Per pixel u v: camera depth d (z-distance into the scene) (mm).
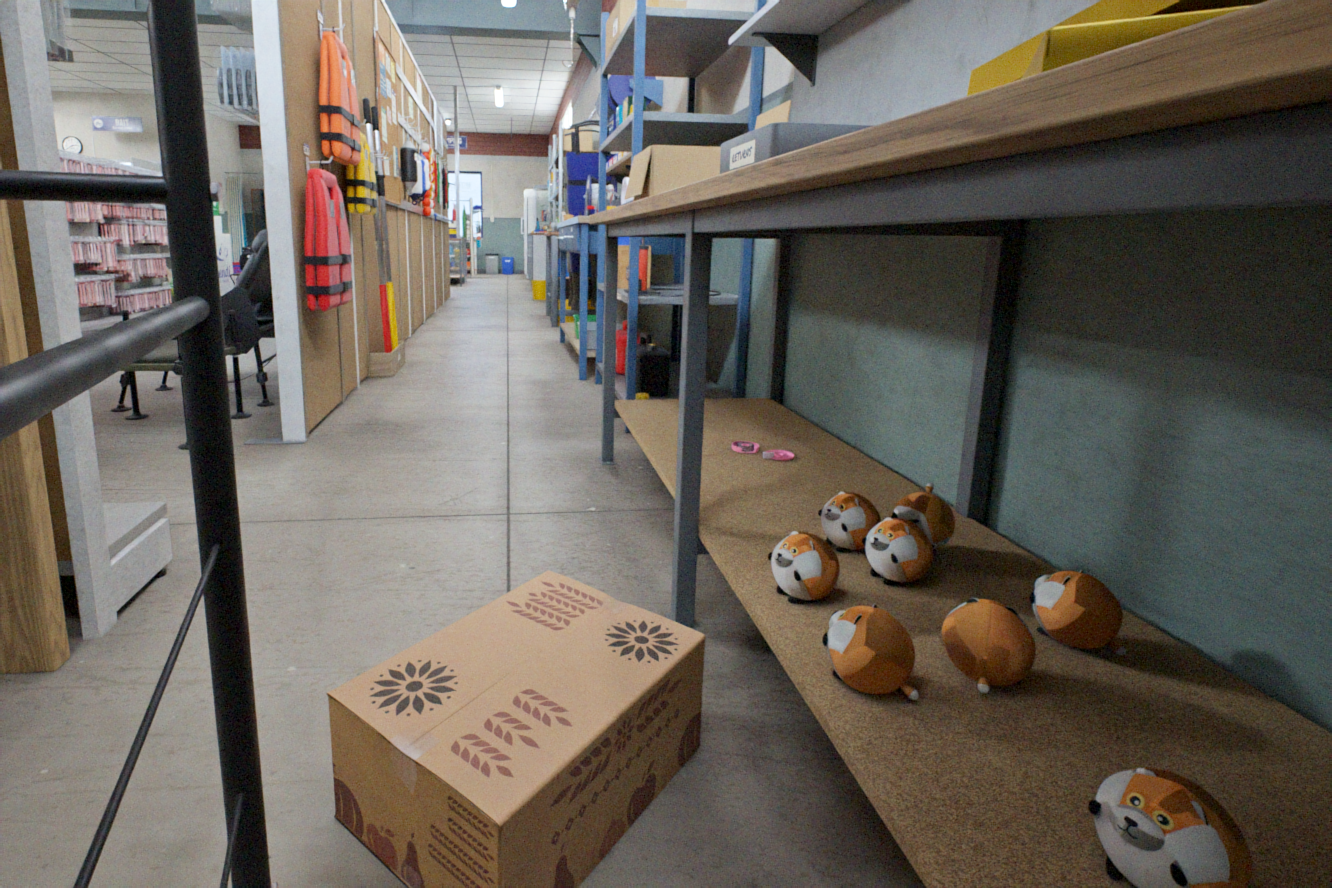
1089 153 385
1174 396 991
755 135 864
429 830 759
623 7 2967
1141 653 918
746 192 794
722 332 3078
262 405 3096
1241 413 901
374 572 1568
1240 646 904
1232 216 911
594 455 2452
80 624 1342
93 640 1289
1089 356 1136
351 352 3358
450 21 6757
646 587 1516
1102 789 601
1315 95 265
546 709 837
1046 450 1228
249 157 14988
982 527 1325
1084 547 1148
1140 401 1045
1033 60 495
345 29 3283
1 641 1174
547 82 10511
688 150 1480
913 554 1062
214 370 482
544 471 2274
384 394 3376
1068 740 754
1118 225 1080
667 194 1166
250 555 1644
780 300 2332
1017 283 1295
